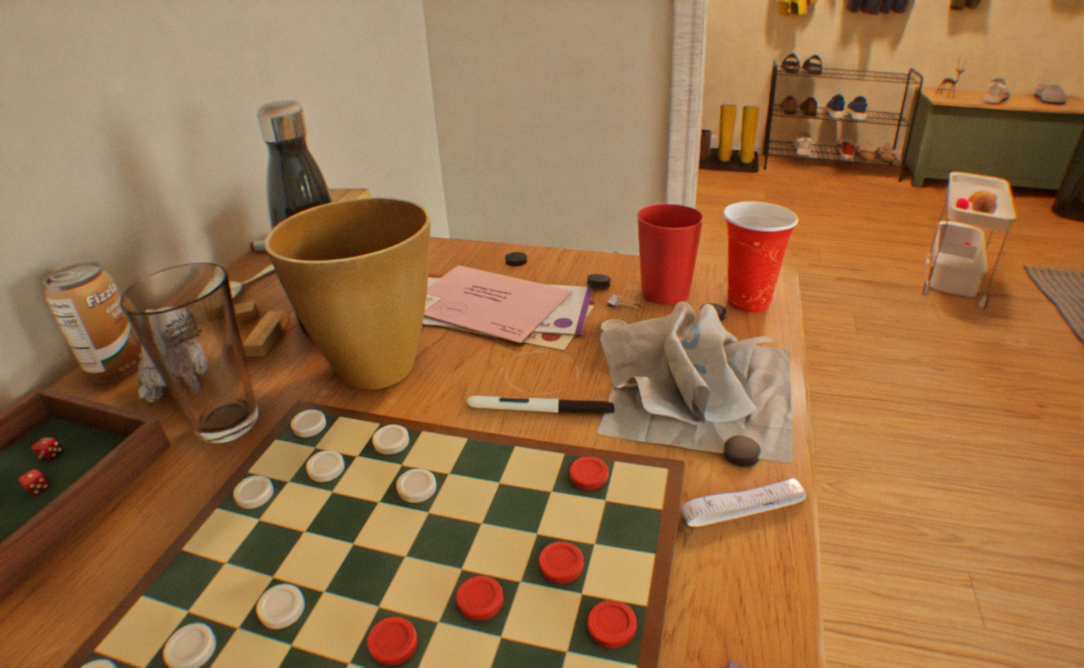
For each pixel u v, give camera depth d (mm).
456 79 1428
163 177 772
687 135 1334
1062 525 1252
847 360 1819
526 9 1299
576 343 658
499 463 498
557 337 666
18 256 605
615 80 1326
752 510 451
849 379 1740
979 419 1560
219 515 456
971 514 1297
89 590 407
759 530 439
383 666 352
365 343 548
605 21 1266
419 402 584
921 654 1038
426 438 527
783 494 450
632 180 1436
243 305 729
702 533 440
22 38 581
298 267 493
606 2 1245
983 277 2228
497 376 614
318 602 391
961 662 1019
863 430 1555
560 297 729
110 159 694
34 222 617
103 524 459
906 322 1983
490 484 479
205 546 430
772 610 383
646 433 534
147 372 564
